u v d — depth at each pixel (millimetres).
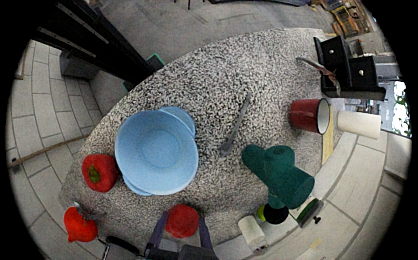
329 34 999
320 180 284
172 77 171
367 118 126
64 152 328
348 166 217
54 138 262
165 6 677
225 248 287
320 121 182
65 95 392
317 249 110
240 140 218
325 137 269
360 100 2045
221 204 252
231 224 284
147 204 221
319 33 178
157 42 820
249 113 208
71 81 461
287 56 190
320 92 232
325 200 221
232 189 245
